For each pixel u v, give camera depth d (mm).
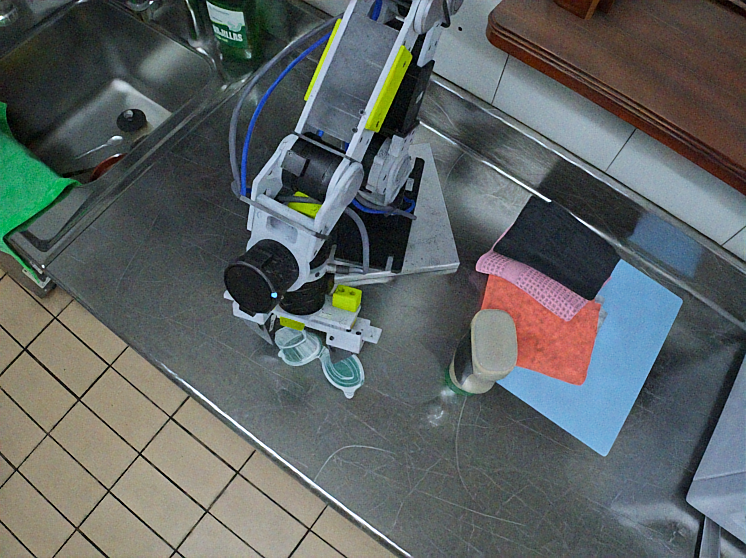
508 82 796
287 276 541
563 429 753
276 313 650
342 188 523
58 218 838
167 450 1498
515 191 913
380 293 818
